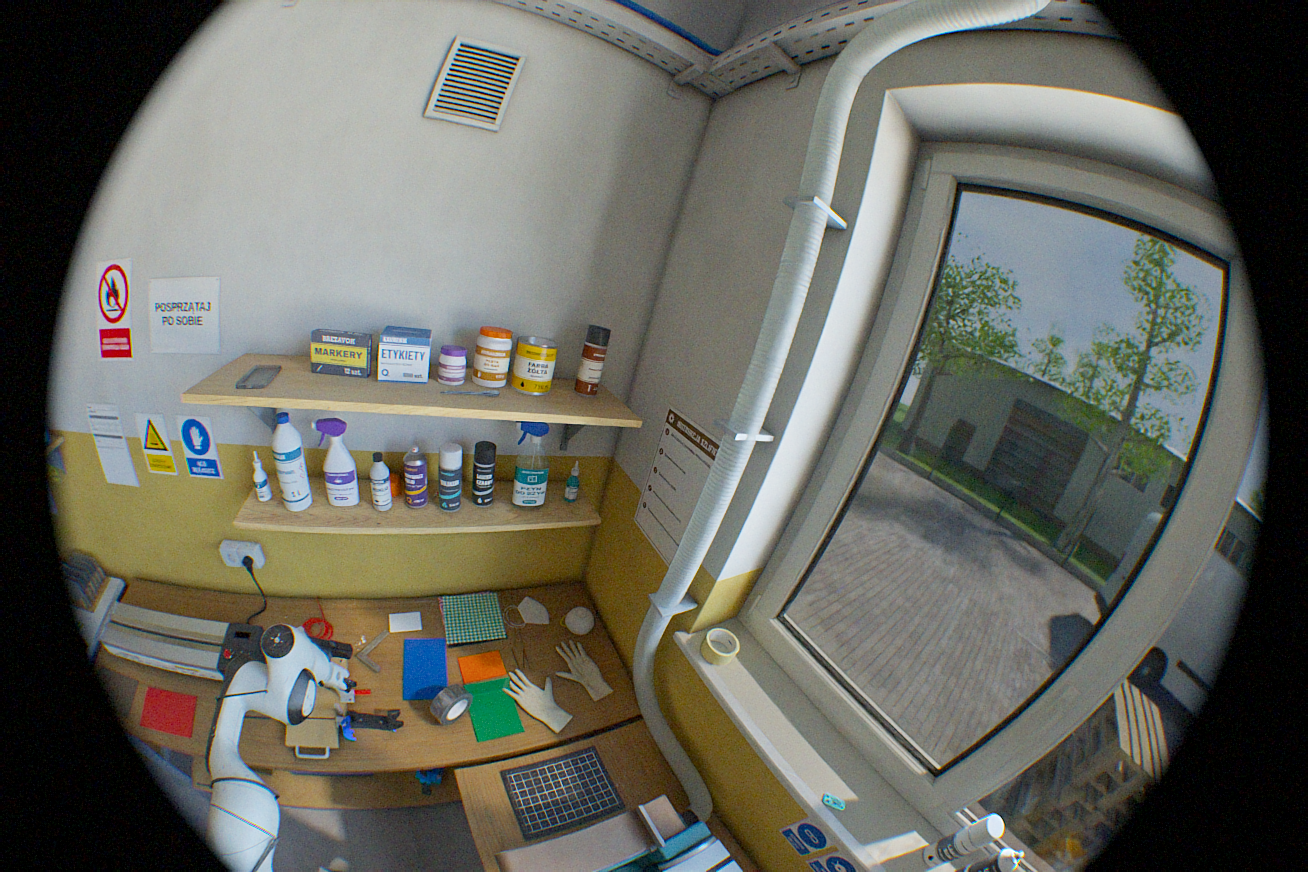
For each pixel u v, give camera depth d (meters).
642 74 0.743
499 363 0.817
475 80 0.569
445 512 0.894
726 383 0.832
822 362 0.653
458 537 1.132
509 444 1.092
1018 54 0.185
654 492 1.068
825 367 0.665
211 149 0.257
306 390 0.517
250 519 0.539
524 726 0.831
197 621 0.446
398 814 0.750
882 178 0.523
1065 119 0.201
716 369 0.863
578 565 1.484
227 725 0.176
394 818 0.723
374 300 0.714
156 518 0.432
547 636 1.181
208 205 0.327
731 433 0.654
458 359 0.758
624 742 0.872
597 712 0.952
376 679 0.759
